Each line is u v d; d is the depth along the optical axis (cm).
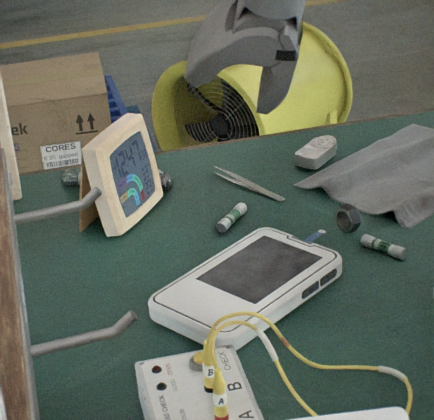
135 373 100.8
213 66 109.8
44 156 267.8
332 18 415.2
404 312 106.4
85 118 265.0
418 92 345.2
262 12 104.6
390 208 124.1
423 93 344.2
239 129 271.9
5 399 42.0
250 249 114.3
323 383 97.5
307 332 104.6
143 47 401.6
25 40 418.3
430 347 101.0
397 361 99.5
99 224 126.9
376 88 350.7
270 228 117.8
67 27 428.8
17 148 266.0
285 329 105.3
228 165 138.3
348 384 97.1
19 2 463.4
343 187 129.7
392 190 128.8
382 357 100.2
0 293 48.9
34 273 118.1
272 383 98.0
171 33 413.3
